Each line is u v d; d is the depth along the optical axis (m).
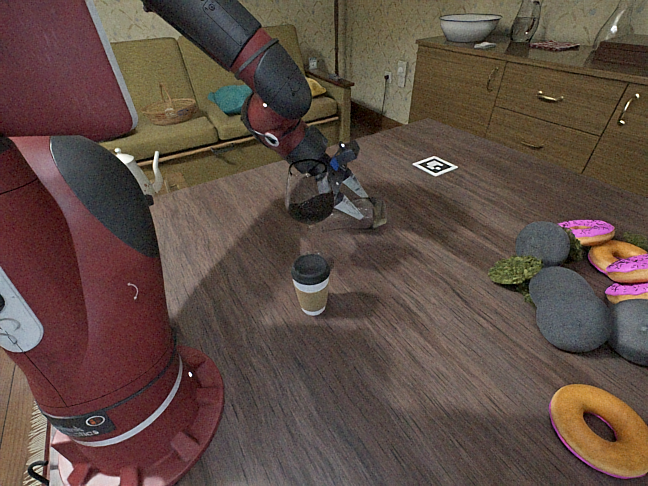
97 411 0.333
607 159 1.356
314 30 3.074
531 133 1.579
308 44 3.114
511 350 0.531
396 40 2.702
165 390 0.389
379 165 1.045
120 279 0.311
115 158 0.336
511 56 1.531
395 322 0.579
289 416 0.463
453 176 0.974
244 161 2.392
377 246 0.740
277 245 0.754
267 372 0.515
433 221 0.805
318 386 0.495
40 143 0.296
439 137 1.199
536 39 1.809
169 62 2.294
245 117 0.630
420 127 1.280
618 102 1.269
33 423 1.163
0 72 0.207
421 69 2.016
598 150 1.372
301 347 0.547
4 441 1.122
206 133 2.104
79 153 0.308
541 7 1.764
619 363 0.509
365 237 0.766
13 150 0.241
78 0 0.189
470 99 1.797
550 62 1.405
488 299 0.612
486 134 1.784
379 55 2.929
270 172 1.033
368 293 0.633
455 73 1.824
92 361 0.311
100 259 0.298
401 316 0.589
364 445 0.432
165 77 2.305
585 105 1.359
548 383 0.488
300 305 0.593
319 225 0.808
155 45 2.236
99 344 0.309
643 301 0.512
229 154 2.307
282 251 0.737
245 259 0.721
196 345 0.557
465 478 0.402
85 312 0.296
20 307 0.259
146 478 0.404
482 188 0.916
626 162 1.306
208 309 0.616
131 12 2.380
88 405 0.328
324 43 3.184
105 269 0.301
